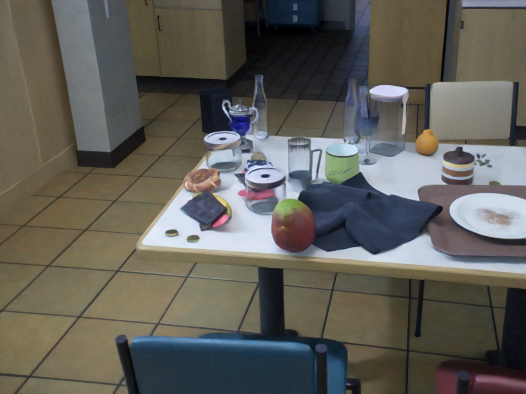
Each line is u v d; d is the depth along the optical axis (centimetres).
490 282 136.7
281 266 143.3
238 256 144.0
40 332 237.5
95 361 222.3
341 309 246.2
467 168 173.8
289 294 255.5
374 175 182.7
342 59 609.0
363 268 140.2
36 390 211.0
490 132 248.4
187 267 274.8
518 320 179.1
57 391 210.2
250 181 157.4
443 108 246.3
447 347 226.2
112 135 372.2
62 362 222.5
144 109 473.9
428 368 216.6
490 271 136.9
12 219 317.8
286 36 706.9
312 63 596.3
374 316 242.2
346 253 143.7
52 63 356.0
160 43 504.0
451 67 453.4
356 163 173.5
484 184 176.6
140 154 393.6
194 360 107.5
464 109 246.4
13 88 324.4
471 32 381.1
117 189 347.5
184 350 106.4
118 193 342.9
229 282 263.8
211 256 145.1
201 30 493.9
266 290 188.3
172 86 524.1
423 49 463.7
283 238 139.1
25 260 282.9
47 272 273.7
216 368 108.1
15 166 329.3
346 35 708.7
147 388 112.5
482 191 169.7
